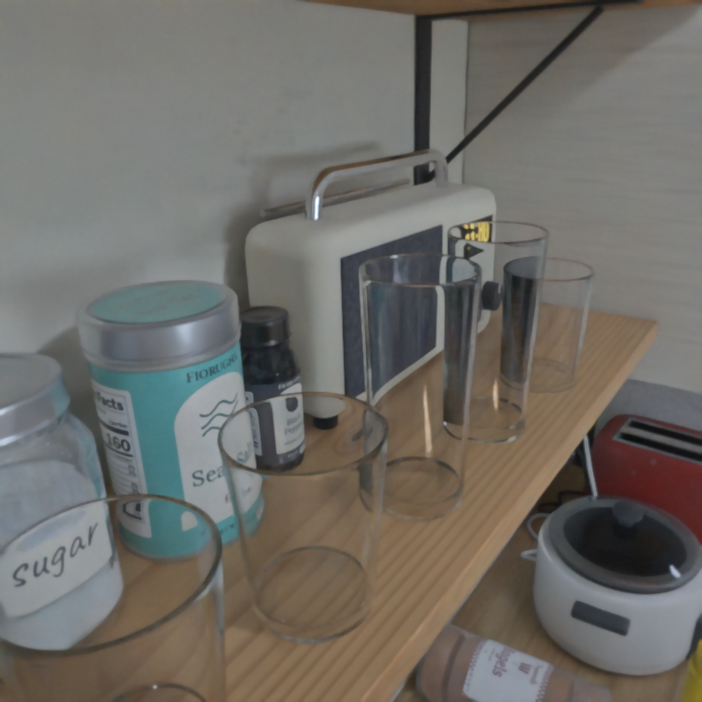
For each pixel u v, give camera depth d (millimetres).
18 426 262
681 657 941
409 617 324
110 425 342
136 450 340
